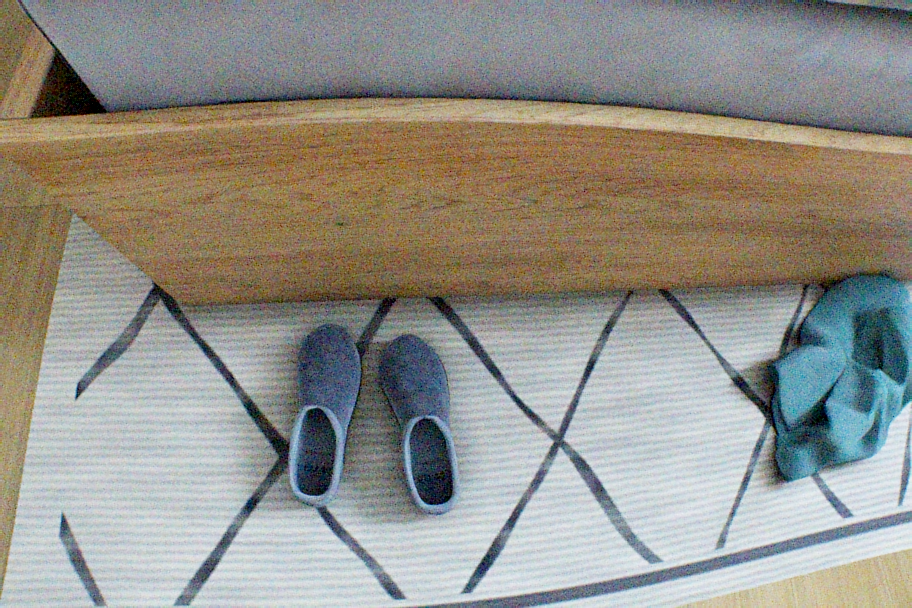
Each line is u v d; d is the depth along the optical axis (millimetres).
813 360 701
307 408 588
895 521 686
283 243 529
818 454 664
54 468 581
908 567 667
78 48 282
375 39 311
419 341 670
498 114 367
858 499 693
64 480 578
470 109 366
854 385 704
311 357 636
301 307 707
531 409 693
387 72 341
